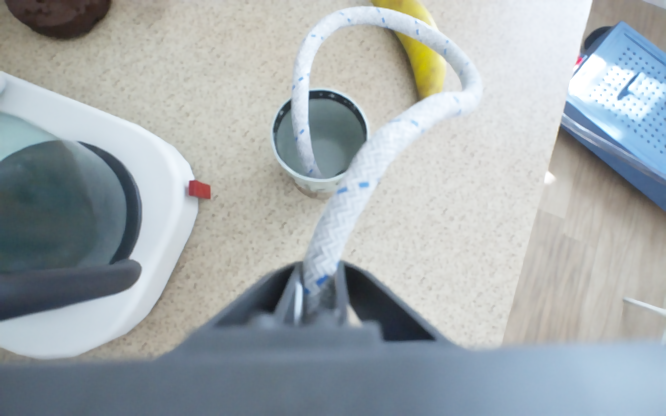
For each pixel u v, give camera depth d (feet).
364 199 0.266
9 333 0.585
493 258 0.792
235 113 0.826
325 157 0.779
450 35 0.904
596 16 4.528
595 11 4.543
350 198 0.259
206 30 0.866
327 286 0.265
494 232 0.804
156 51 0.846
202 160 0.798
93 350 0.705
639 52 3.763
